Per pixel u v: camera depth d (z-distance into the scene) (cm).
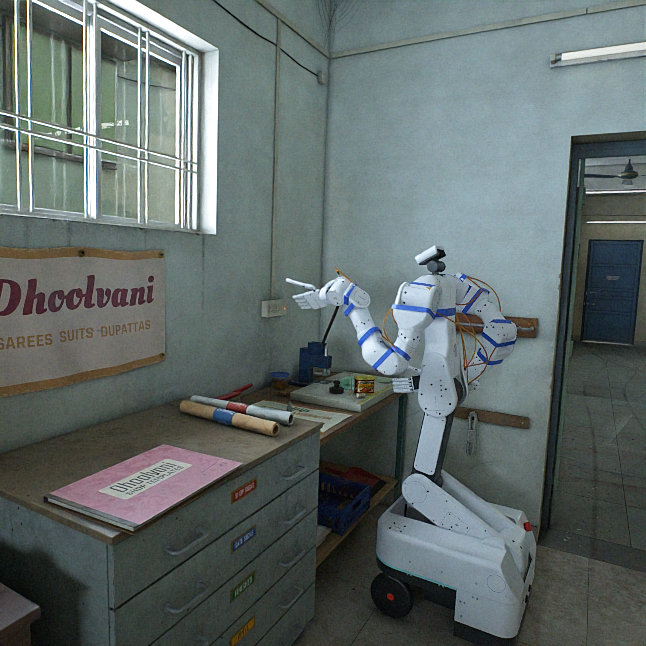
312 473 182.1
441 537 198.5
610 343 1044.0
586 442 427.6
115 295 178.0
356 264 301.9
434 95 271.9
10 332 146.7
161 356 200.1
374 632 197.1
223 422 178.3
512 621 180.4
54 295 157.5
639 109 228.0
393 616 204.5
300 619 182.9
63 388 163.9
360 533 271.1
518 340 261.4
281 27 254.6
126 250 181.8
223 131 222.6
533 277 255.6
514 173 255.9
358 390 243.0
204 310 221.3
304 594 184.1
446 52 267.0
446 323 203.6
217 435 167.5
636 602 218.7
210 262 222.2
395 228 288.5
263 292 259.8
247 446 158.5
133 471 132.4
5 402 147.5
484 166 262.6
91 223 168.2
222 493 136.4
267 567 159.9
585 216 1047.1
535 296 255.8
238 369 246.3
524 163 253.3
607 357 867.4
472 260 269.4
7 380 146.7
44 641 119.9
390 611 205.1
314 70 286.3
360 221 298.4
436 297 188.0
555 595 222.7
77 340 166.3
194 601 123.4
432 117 273.4
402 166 283.6
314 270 305.0
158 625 118.5
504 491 270.8
